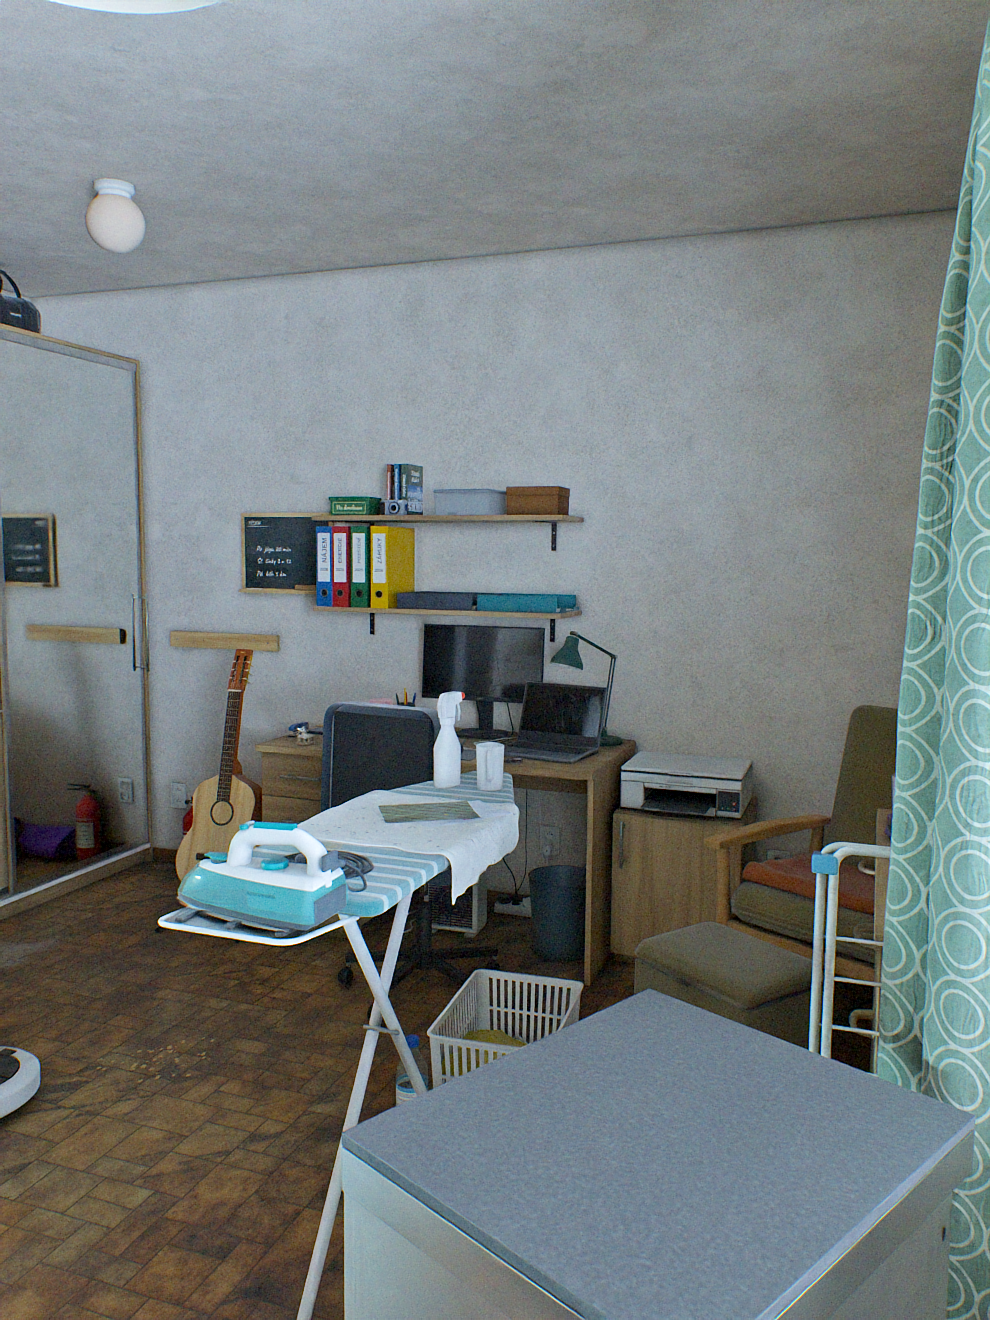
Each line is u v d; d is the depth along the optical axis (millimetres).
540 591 4109
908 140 2901
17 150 3041
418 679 4332
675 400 3854
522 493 3851
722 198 3378
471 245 3916
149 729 4811
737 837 3245
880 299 3581
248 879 1593
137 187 3334
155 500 4703
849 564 3698
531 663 3984
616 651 4025
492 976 3080
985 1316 1284
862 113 2726
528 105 2691
